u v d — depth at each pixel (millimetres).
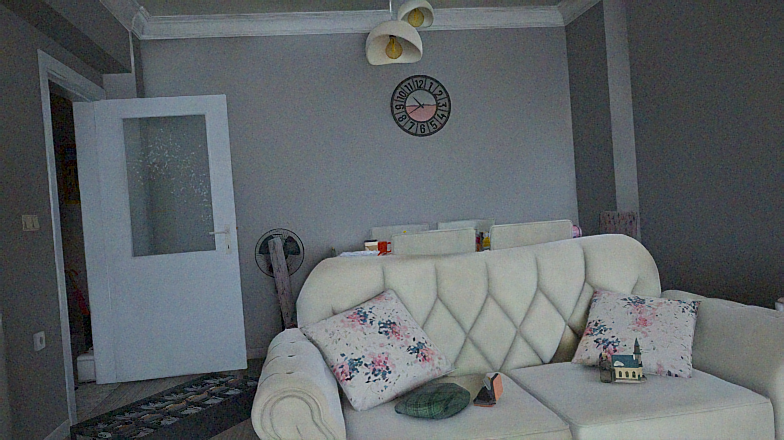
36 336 2924
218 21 4520
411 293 2367
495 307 2418
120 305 4167
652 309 2255
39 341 2944
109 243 4201
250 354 4637
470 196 4898
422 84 4805
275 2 4315
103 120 4141
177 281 4222
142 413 3003
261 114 4649
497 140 4928
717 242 3610
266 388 1600
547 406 1935
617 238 2557
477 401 1895
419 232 3213
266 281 4665
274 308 4675
